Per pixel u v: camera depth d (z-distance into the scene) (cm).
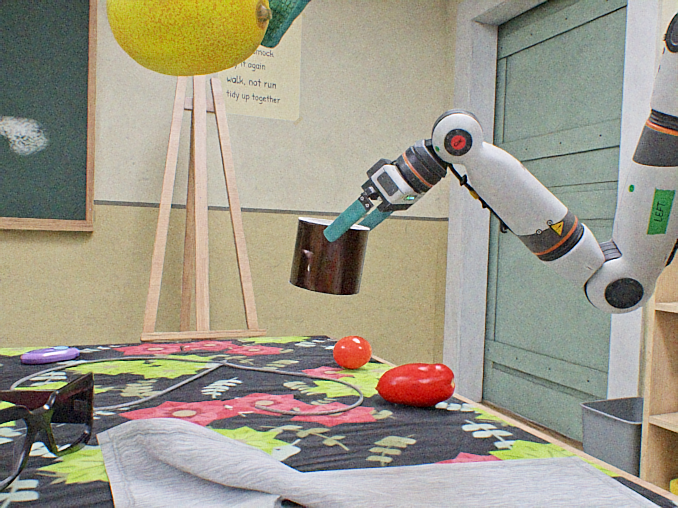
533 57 276.8
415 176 75.4
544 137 267.5
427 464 35.1
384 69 303.2
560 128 259.7
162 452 31.6
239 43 30.1
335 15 290.7
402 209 82.8
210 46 29.4
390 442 39.2
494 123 303.1
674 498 32.1
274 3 33.7
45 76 239.0
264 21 30.3
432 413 46.0
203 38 29.0
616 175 230.9
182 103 219.7
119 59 251.4
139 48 30.0
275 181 282.3
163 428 32.2
